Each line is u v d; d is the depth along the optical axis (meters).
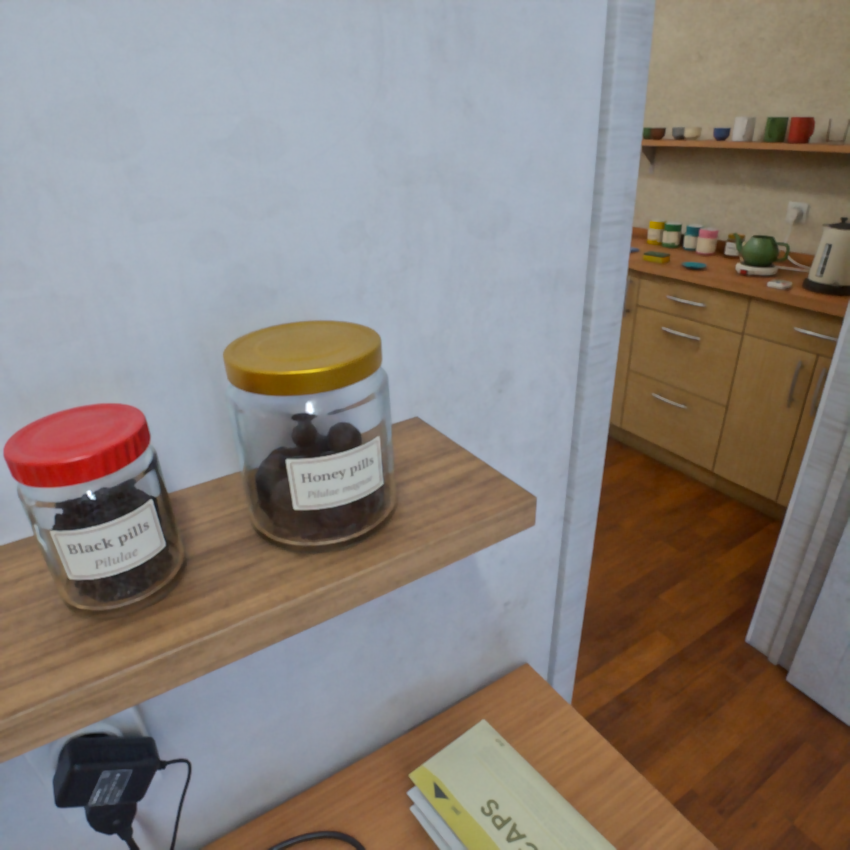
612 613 1.906
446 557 0.384
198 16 0.331
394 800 0.615
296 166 0.394
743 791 1.365
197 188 0.367
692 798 1.359
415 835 0.582
